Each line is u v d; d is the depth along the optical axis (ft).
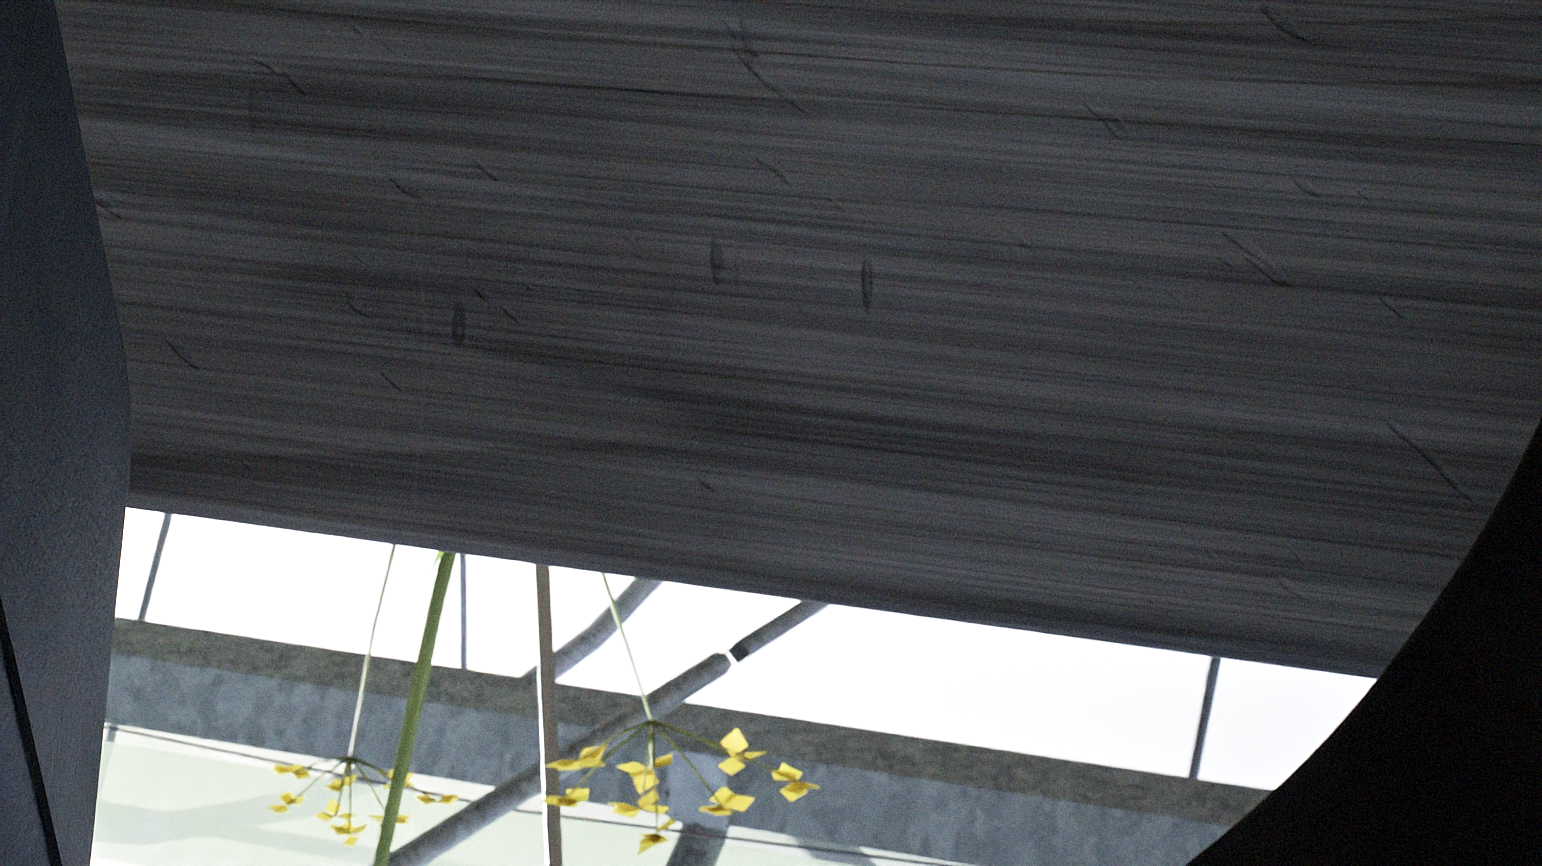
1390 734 0.308
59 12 1.617
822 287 1.493
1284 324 1.418
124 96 1.611
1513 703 0.310
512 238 1.546
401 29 1.550
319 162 1.577
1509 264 1.379
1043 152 1.445
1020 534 1.476
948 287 1.471
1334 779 0.305
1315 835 0.301
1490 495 1.396
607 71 1.515
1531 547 0.321
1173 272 1.432
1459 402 1.395
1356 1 1.385
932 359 1.479
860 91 1.472
